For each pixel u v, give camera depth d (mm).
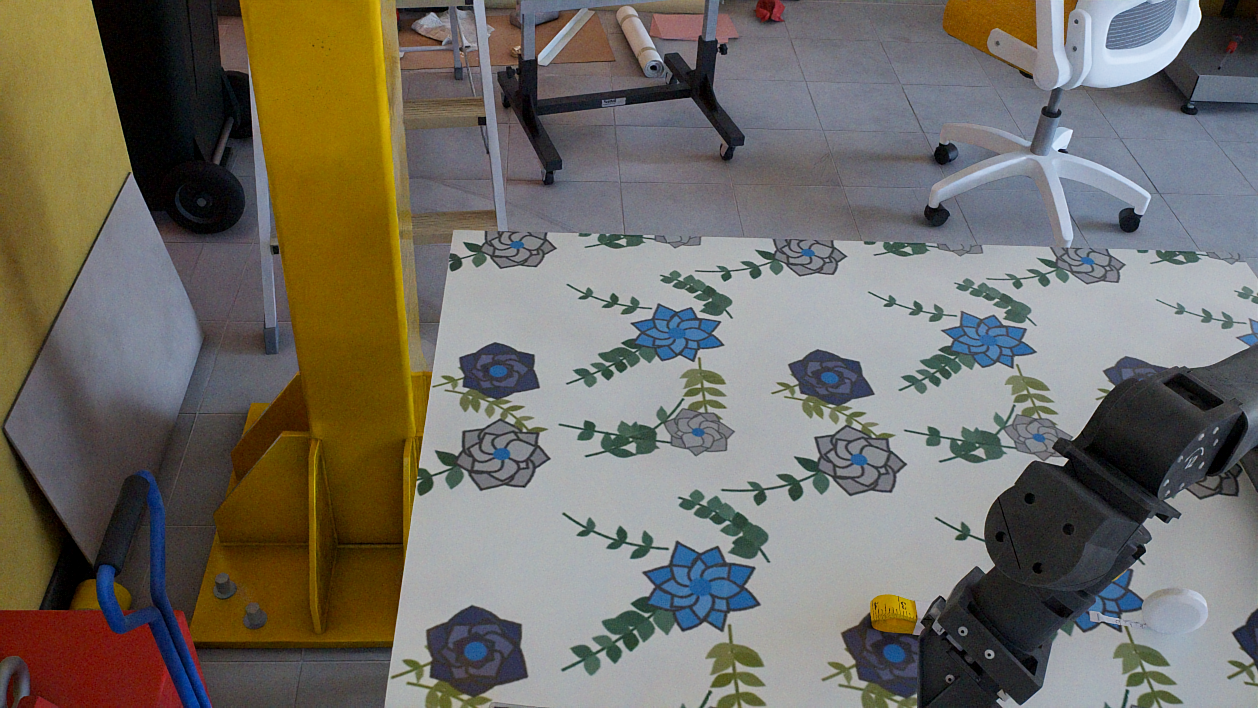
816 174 3321
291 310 1831
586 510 1125
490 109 2565
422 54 3739
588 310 1358
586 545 1092
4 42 1808
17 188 1863
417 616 1021
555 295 1376
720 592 1059
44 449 1918
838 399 1265
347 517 2136
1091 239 3150
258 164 2502
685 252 1456
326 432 1998
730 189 3236
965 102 3704
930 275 1448
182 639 1269
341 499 2105
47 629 1415
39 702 1318
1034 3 2899
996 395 1284
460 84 3608
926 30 4094
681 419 1228
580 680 981
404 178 1825
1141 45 2774
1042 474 687
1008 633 755
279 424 2200
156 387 2367
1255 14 4353
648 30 3966
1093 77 2703
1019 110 3685
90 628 1421
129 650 1400
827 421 1238
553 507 1126
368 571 2146
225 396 2506
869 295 1410
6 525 1831
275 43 1545
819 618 1043
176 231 2949
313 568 1983
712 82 3395
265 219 2538
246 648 2031
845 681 994
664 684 983
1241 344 1378
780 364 1304
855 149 3440
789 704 974
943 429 1238
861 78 3786
